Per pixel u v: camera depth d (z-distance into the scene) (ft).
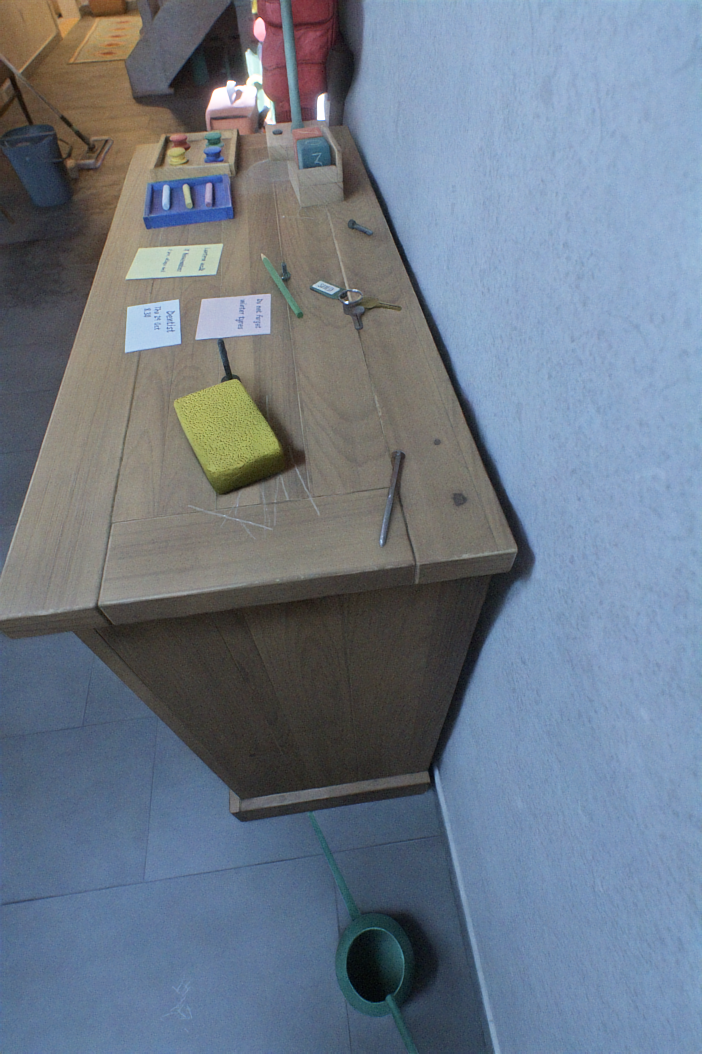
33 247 8.207
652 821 0.930
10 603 1.165
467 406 1.684
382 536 1.211
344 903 3.020
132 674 1.601
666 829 0.891
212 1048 2.680
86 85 13.721
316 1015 2.738
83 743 3.621
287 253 2.089
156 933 2.973
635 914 1.033
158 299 1.919
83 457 1.435
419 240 2.014
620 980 1.134
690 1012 0.890
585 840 1.220
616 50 0.762
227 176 2.455
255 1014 2.750
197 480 1.367
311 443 1.432
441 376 1.581
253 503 1.312
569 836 1.311
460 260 1.568
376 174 2.702
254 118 4.231
